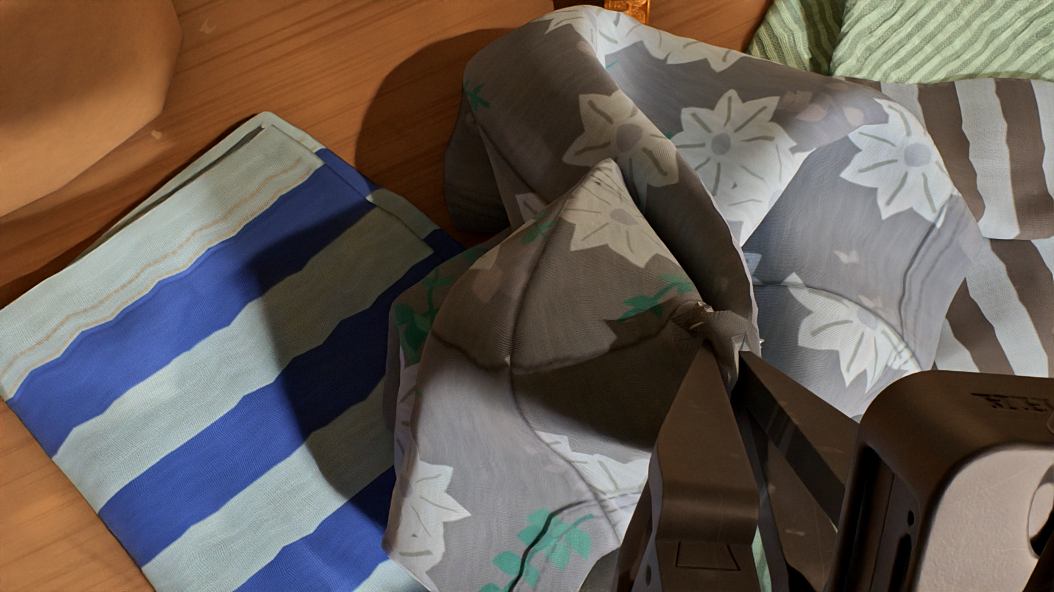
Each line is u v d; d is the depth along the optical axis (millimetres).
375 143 492
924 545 167
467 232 487
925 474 168
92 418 445
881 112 441
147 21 439
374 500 454
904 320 447
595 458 370
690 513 267
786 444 305
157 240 467
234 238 471
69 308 453
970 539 167
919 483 168
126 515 440
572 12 461
